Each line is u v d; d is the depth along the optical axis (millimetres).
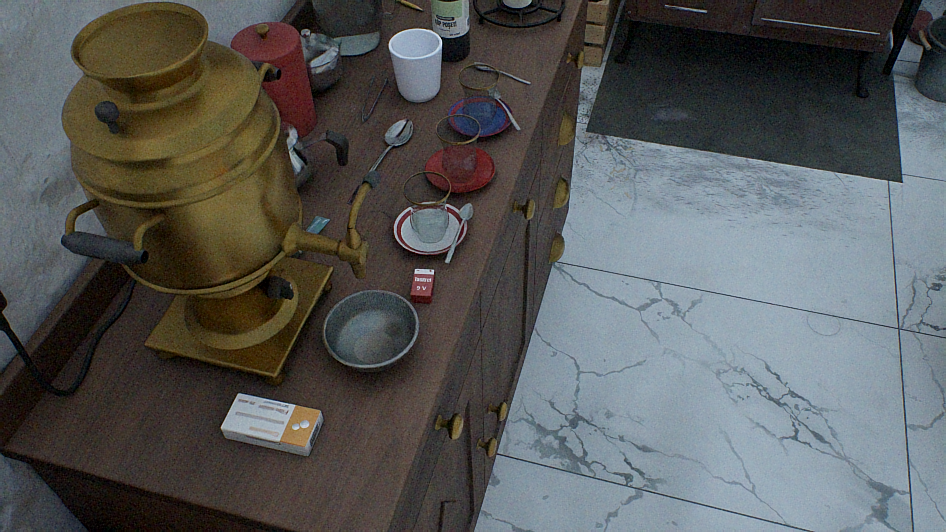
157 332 975
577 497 1749
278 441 888
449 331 1007
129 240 779
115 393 959
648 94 2668
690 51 2822
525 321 1735
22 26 859
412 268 1077
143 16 750
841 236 2233
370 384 959
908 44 2822
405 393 949
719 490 1751
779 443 1822
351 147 1243
